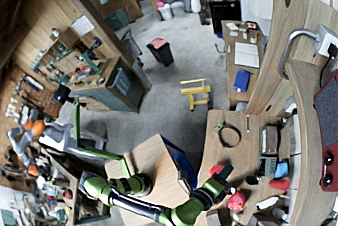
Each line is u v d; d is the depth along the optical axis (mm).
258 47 883
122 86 1589
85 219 1114
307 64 246
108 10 3790
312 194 129
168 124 1891
